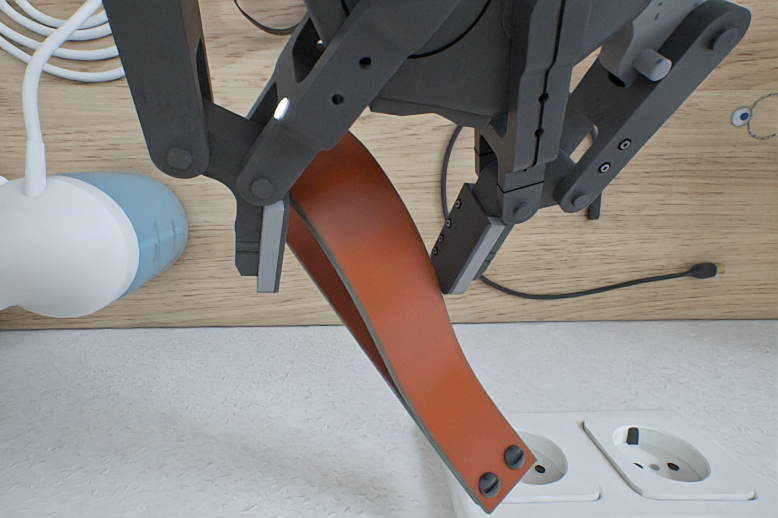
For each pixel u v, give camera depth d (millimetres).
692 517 180
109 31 319
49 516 192
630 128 112
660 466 220
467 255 141
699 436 231
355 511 193
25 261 218
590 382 301
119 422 256
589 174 121
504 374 312
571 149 138
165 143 89
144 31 73
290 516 190
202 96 102
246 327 394
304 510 193
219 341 365
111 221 259
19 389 293
